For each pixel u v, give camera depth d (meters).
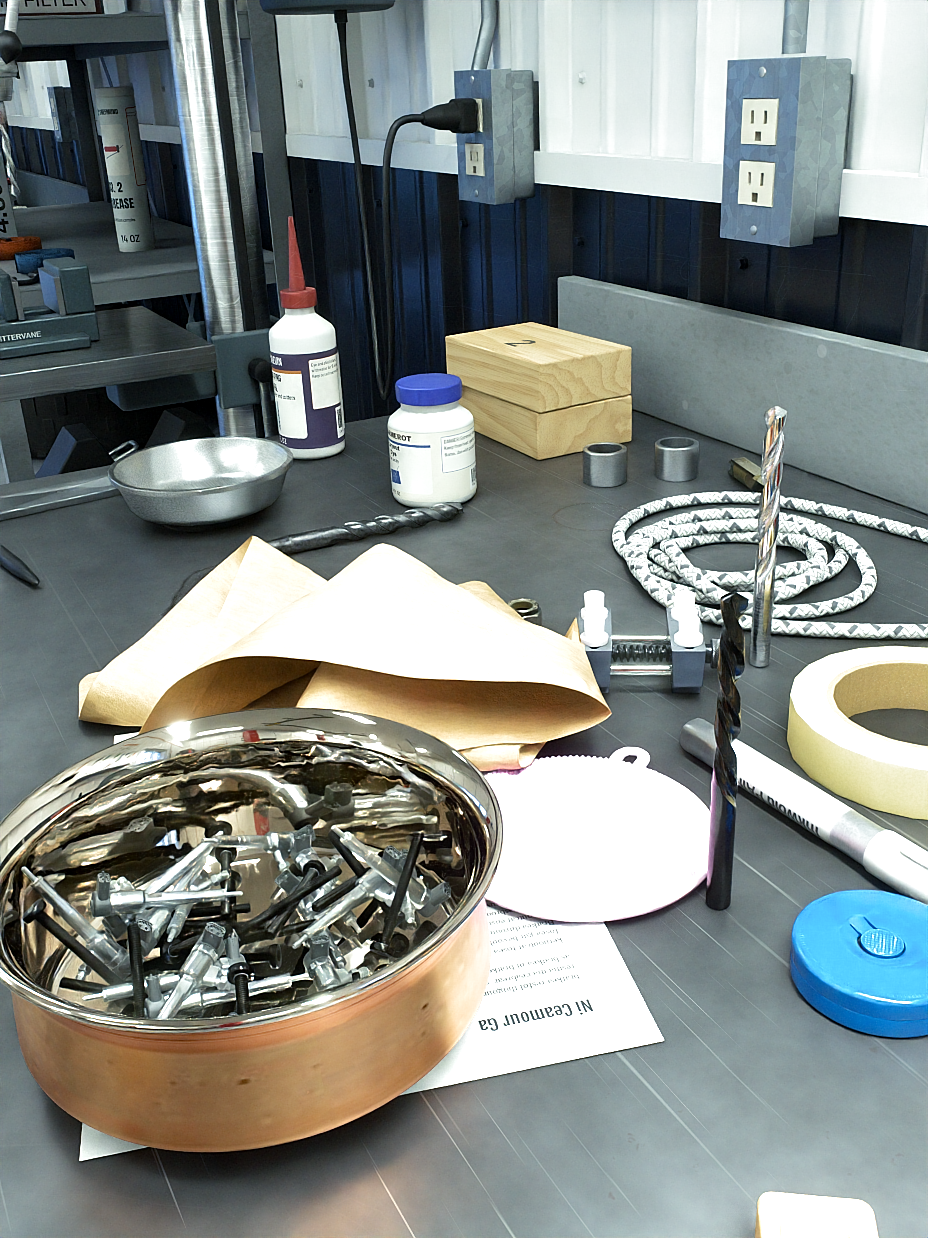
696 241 0.963
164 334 1.259
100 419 2.021
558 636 0.559
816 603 0.656
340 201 1.610
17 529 0.845
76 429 1.848
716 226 0.954
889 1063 0.368
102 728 0.579
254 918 0.399
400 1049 0.341
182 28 1.193
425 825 0.432
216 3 1.180
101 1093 0.331
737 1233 0.317
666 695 0.585
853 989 0.376
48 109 3.116
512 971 0.411
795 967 0.397
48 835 0.403
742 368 0.920
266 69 1.630
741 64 0.809
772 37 0.867
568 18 1.072
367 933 0.417
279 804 0.458
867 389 0.813
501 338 0.996
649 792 0.497
